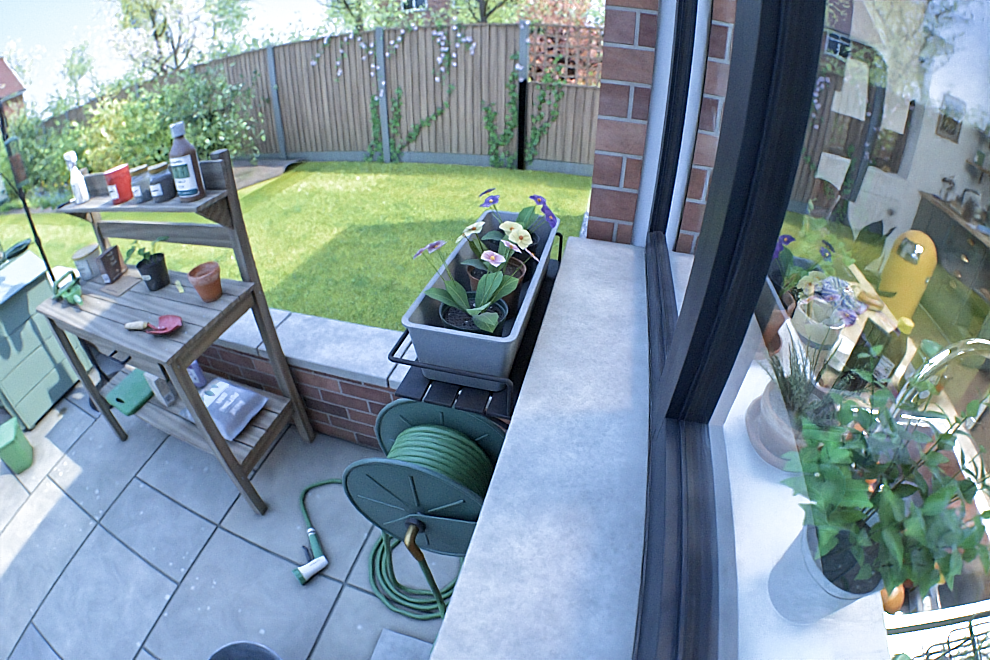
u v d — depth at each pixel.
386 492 0.850
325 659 1.073
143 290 1.290
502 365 0.629
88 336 1.186
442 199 4.429
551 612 0.350
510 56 4.568
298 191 4.860
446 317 0.690
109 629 0.949
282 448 1.770
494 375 0.645
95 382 1.992
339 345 1.629
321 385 1.654
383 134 5.472
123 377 1.655
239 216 1.216
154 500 1.454
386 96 5.176
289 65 5.145
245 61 5.214
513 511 0.441
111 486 1.460
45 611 0.888
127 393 1.537
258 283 1.363
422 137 5.429
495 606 0.355
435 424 0.949
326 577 1.320
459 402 0.655
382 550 1.412
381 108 5.263
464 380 0.670
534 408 0.563
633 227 0.957
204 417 1.174
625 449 0.508
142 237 1.380
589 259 0.899
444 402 0.654
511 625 0.340
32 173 6.034
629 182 0.888
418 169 5.416
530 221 0.885
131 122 4.840
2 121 0.985
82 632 0.894
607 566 0.387
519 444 0.515
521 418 0.549
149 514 1.394
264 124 5.772
